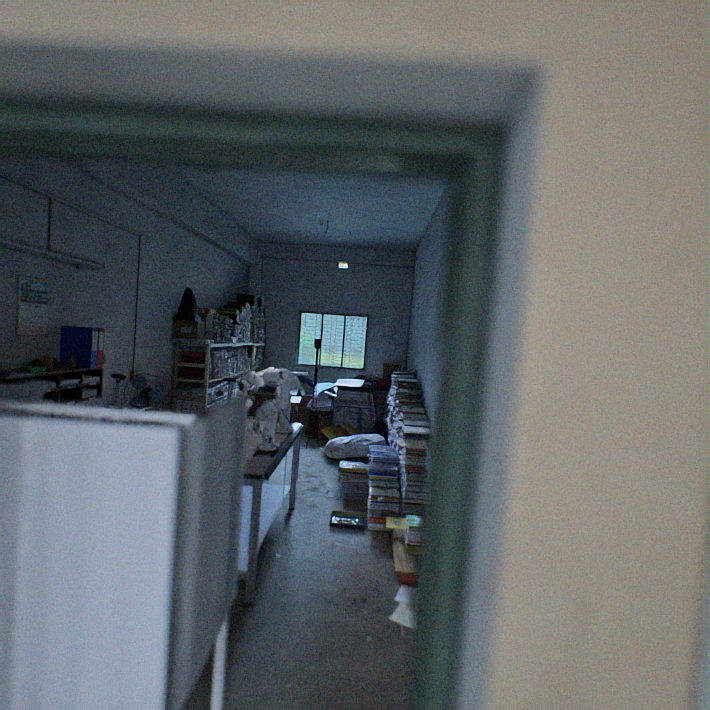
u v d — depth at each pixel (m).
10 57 0.546
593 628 0.506
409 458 4.264
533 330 0.493
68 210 3.652
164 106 0.641
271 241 8.763
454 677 0.659
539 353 0.494
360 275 8.792
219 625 1.510
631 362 0.491
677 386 0.490
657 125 0.478
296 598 2.873
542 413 0.497
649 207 0.482
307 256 8.759
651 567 0.500
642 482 0.496
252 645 2.417
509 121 0.606
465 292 0.633
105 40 0.498
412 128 0.626
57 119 0.646
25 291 3.264
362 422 7.616
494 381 0.589
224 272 7.458
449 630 0.656
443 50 0.484
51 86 0.608
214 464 1.347
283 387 3.023
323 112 0.624
